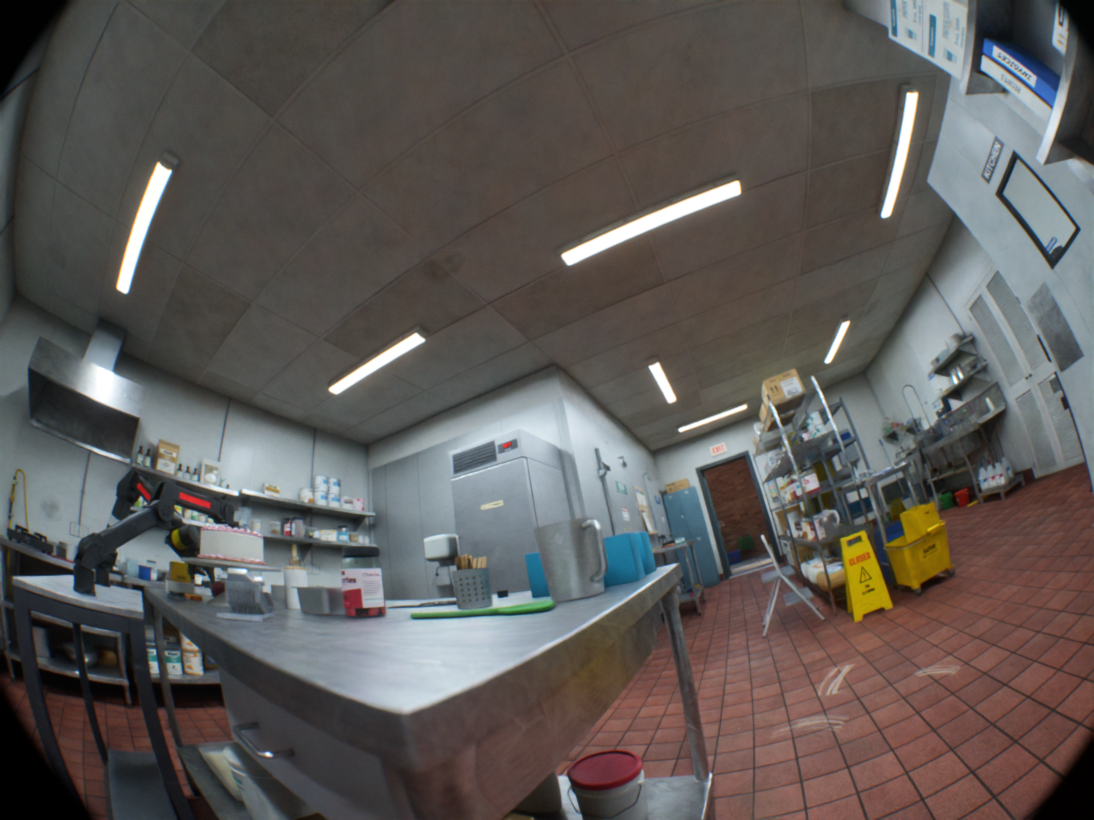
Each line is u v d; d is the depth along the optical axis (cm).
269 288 189.3
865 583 172.6
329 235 172.5
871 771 43.5
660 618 359.3
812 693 109.9
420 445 393.3
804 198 202.1
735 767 79.7
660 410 515.1
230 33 59.0
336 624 46.5
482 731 15.8
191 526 72.5
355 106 115.5
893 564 174.7
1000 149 56.0
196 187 111.4
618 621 39.8
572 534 61.4
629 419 523.1
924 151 150.4
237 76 77.8
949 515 267.4
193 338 198.3
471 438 363.3
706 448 663.8
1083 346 43.2
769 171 182.1
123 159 70.9
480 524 249.9
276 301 200.7
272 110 100.3
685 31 107.1
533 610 48.8
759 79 127.2
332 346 256.9
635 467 516.4
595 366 367.7
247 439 285.4
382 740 12.3
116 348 148.1
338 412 350.2
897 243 247.3
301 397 309.5
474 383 353.2
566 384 357.8
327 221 163.8
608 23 104.1
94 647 65.1
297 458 335.8
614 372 386.4
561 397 333.1
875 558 176.1
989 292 193.5
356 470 407.4
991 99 44.8
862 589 172.0
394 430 414.2
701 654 227.3
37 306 79.5
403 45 97.9
